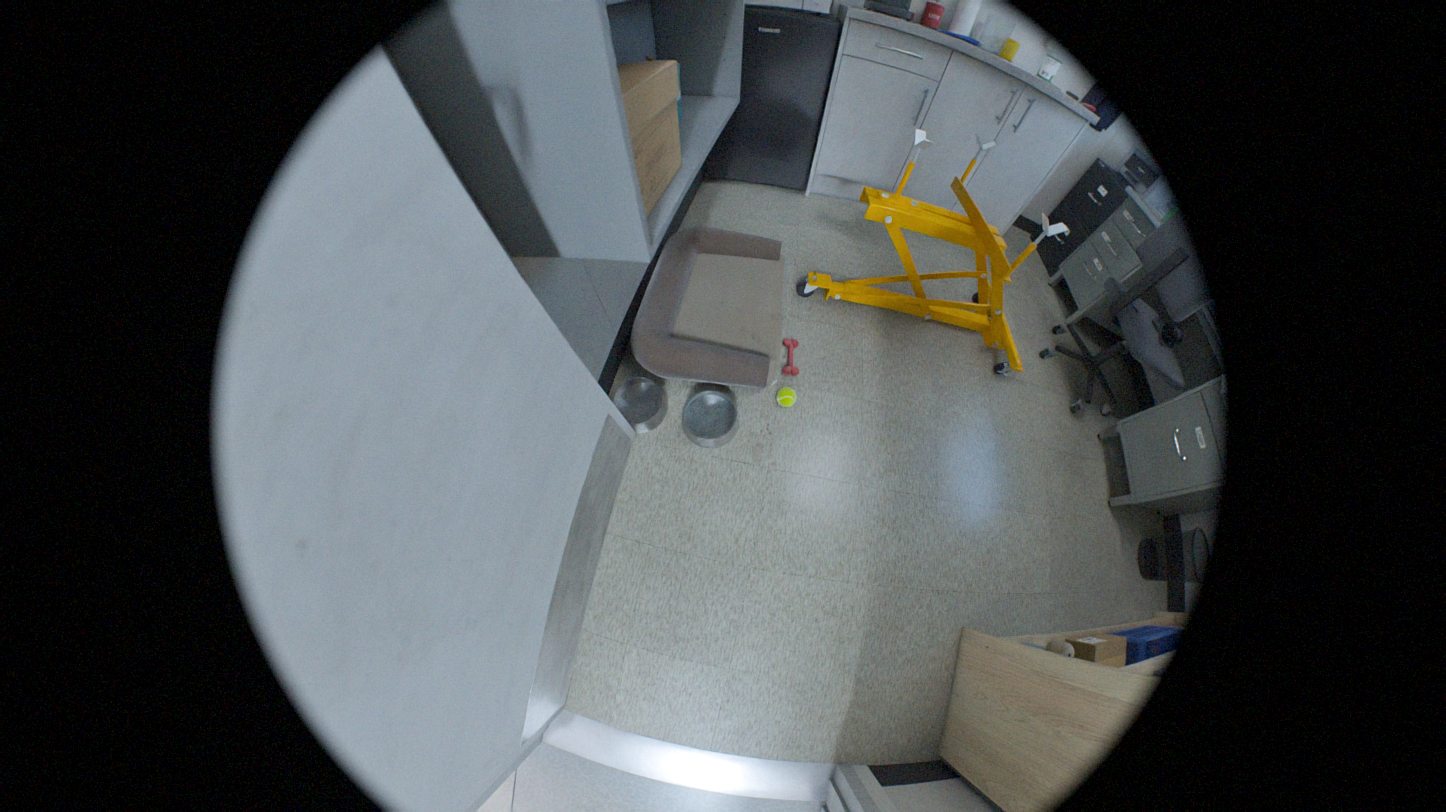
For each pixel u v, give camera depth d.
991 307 0.888
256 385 0.092
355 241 0.138
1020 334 1.161
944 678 0.695
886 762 0.609
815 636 0.765
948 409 1.012
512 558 0.429
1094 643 0.504
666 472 0.931
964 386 1.048
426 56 0.146
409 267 0.192
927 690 0.686
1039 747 0.339
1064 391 1.057
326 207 0.107
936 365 1.078
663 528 0.873
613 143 0.265
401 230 0.173
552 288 0.600
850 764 0.611
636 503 0.897
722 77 0.648
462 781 0.265
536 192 0.330
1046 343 1.153
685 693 0.708
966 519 0.872
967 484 0.914
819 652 0.748
